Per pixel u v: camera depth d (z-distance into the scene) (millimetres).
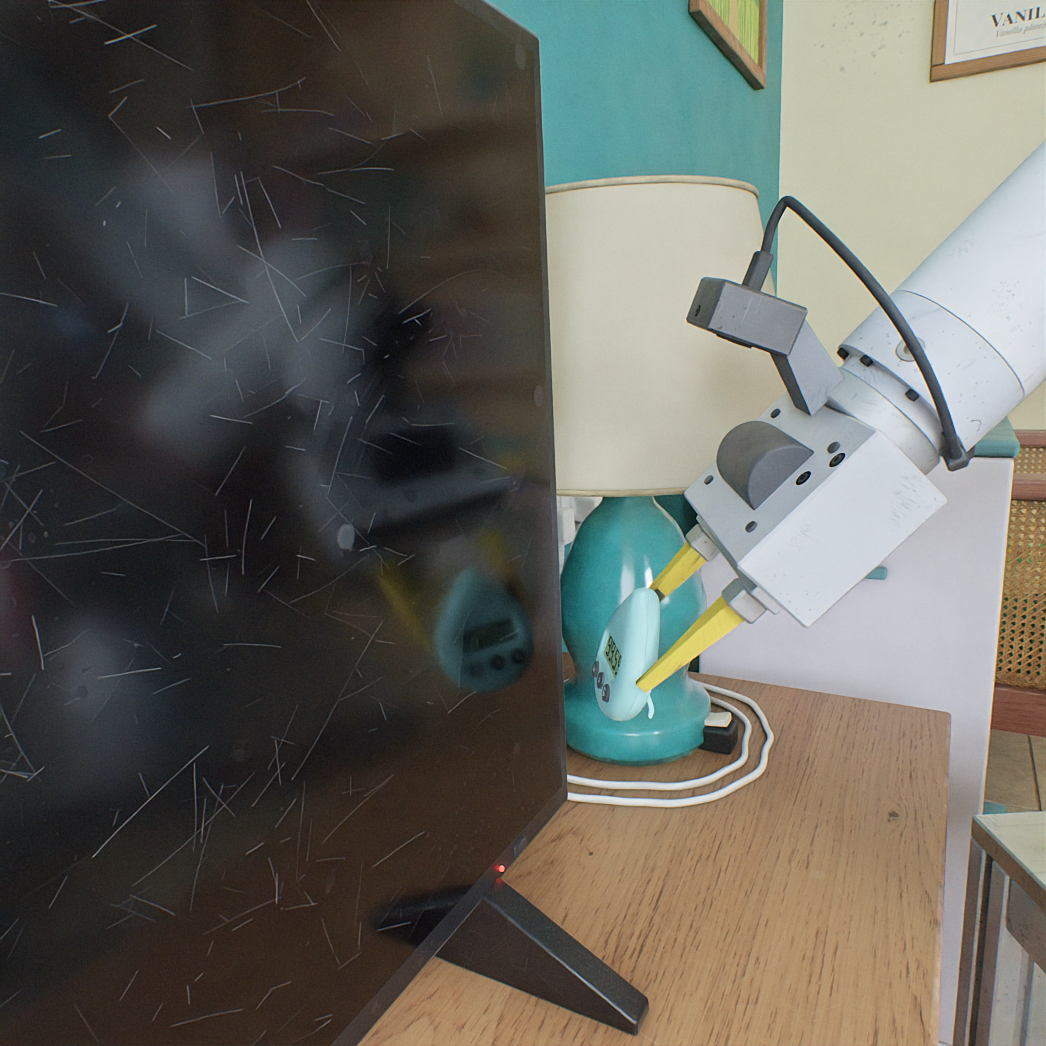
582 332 495
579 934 438
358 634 300
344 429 286
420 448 327
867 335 366
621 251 489
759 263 361
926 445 358
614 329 490
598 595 594
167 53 214
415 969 350
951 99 1726
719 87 1443
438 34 319
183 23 218
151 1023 230
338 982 303
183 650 231
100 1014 216
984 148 1717
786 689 733
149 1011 229
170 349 221
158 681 225
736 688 740
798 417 401
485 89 352
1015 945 485
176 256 221
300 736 276
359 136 283
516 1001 394
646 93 1133
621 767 610
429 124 318
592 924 445
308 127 261
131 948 223
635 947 426
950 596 768
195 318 228
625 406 490
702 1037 369
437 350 333
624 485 491
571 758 627
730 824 531
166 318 219
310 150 262
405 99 304
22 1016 197
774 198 1894
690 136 1317
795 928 435
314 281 268
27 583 191
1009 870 472
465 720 372
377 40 288
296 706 274
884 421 355
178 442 225
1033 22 1624
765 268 362
